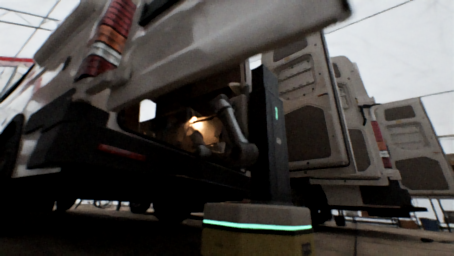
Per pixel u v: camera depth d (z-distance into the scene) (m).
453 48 5.574
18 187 1.165
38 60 1.777
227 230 0.803
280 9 0.419
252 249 0.742
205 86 3.203
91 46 0.991
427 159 3.468
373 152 2.299
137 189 1.258
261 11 0.455
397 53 6.057
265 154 0.973
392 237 2.484
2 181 1.220
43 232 1.456
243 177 1.845
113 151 0.843
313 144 1.864
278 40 0.398
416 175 3.470
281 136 1.117
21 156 1.142
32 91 1.590
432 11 5.304
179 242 1.309
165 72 0.589
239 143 0.854
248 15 0.480
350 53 6.470
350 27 6.081
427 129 3.611
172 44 0.643
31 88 1.669
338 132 1.754
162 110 3.696
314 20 0.361
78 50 1.182
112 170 0.840
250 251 0.739
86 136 0.786
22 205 1.166
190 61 0.535
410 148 3.688
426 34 5.602
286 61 2.432
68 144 0.770
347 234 2.462
